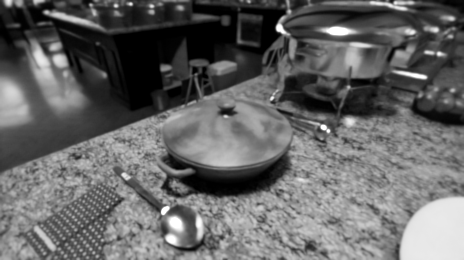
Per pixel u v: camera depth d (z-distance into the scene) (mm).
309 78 1079
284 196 485
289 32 682
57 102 3101
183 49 3139
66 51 4314
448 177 527
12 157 2115
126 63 2598
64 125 2589
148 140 664
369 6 628
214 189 503
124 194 494
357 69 647
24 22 7829
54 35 7270
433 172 541
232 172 447
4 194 497
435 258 367
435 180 519
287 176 535
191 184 516
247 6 4796
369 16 593
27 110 2910
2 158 2104
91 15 3023
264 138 482
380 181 518
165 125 553
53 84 3667
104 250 390
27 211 459
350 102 860
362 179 524
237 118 520
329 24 607
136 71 2714
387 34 572
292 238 405
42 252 385
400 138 659
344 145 634
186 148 468
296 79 1070
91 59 3260
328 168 556
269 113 573
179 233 414
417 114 777
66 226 423
